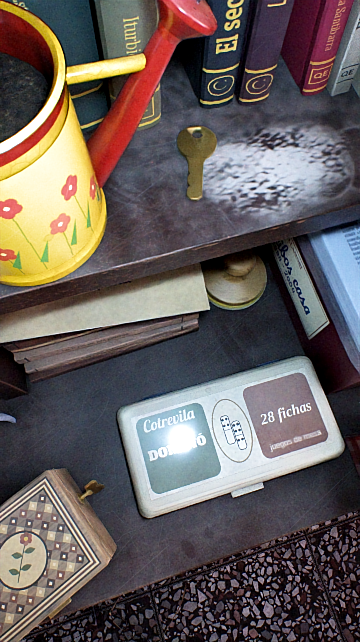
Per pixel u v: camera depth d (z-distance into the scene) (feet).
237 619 3.080
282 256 1.282
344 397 1.278
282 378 1.150
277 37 0.677
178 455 1.076
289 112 0.801
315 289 1.124
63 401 1.254
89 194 0.598
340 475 1.203
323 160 0.765
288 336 1.339
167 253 0.694
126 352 1.289
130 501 1.167
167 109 0.796
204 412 1.114
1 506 0.984
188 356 1.309
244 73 0.738
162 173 0.747
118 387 1.272
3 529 0.967
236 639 3.039
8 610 0.915
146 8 0.572
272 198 0.735
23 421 1.232
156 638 3.029
